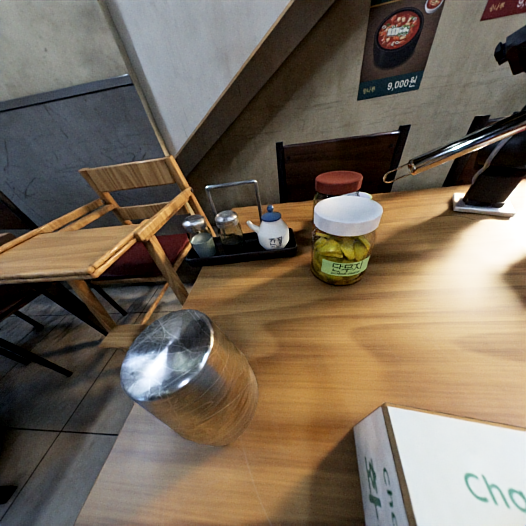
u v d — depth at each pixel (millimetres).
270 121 1435
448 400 156
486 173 347
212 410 111
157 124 764
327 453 142
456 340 192
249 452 148
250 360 203
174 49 621
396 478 80
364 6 1058
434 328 204
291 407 167
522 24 1071
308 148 545
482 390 159
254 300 269
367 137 509
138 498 137
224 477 139
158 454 154
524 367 167
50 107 709
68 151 810
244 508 127
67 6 546
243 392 136
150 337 111
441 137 1447
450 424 87
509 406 149
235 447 151
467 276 252
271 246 325
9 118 740
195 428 112
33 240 519
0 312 723
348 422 154
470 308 217
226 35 594
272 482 134
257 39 596
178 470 145
